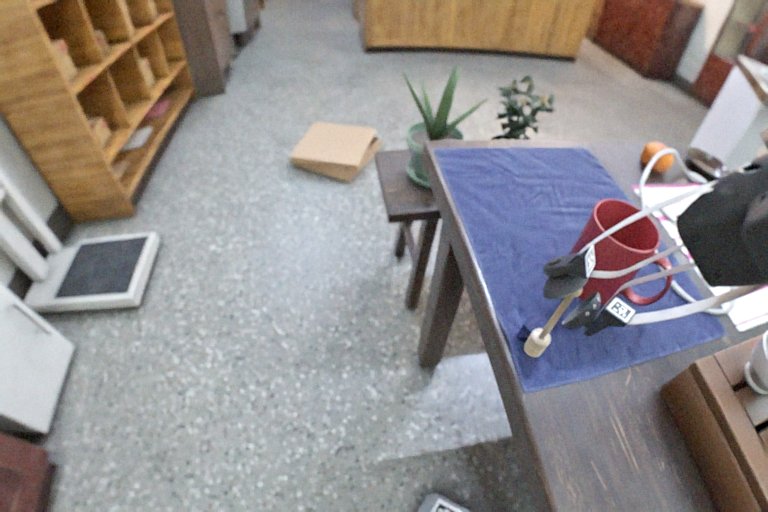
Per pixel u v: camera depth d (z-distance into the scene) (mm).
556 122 2225
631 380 332
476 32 2828
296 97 2232
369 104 2193
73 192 1263
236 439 886
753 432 232
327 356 1084
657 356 350
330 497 812
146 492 751
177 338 1072
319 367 1058
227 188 1587
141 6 1467
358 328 1158
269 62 2676
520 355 349
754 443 225
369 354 1099
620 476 268
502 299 395
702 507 243
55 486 706
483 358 1110
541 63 3039
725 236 148
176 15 1809
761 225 112
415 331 1164
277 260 1323
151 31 1575
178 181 1609
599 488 262
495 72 2740
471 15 2708
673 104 2806
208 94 2246
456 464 889
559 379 332
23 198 1004
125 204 1378
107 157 1242
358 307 1212
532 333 338
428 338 927
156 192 1549
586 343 360
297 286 1252
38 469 648
